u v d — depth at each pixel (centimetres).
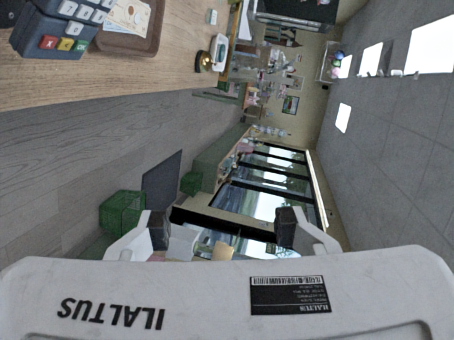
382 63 414.4
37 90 35.2
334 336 8.4
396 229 263.0
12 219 134.0
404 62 322.5
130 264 11.3
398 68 340.8
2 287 9.4
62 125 161.4
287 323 8.9
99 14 25.6
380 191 329.3
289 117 951.7
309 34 871.9
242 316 9.2
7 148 123.8
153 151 308.0
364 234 346.8
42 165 151.2
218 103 566.5
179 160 401.9
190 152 450.6
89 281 10.4
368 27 528.8
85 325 8.7
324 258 11.5
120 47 49.0
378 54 438.1
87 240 213.0
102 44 43.6
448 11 219.6
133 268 11.1
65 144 167.8
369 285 10.0
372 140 399.6
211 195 478.6
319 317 9.0
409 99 294.0
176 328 8.8
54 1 20.2
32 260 11.1
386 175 321.2
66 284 10.2
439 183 204.7
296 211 15.7
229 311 9.4
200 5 88.0
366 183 386.7
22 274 10.3
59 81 39.0
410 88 295.2
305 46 884.1
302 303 9.5
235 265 11.3
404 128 295.2
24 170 137.9
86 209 204.7
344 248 380.2
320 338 8.4
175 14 72.0
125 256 12.6
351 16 713.7
